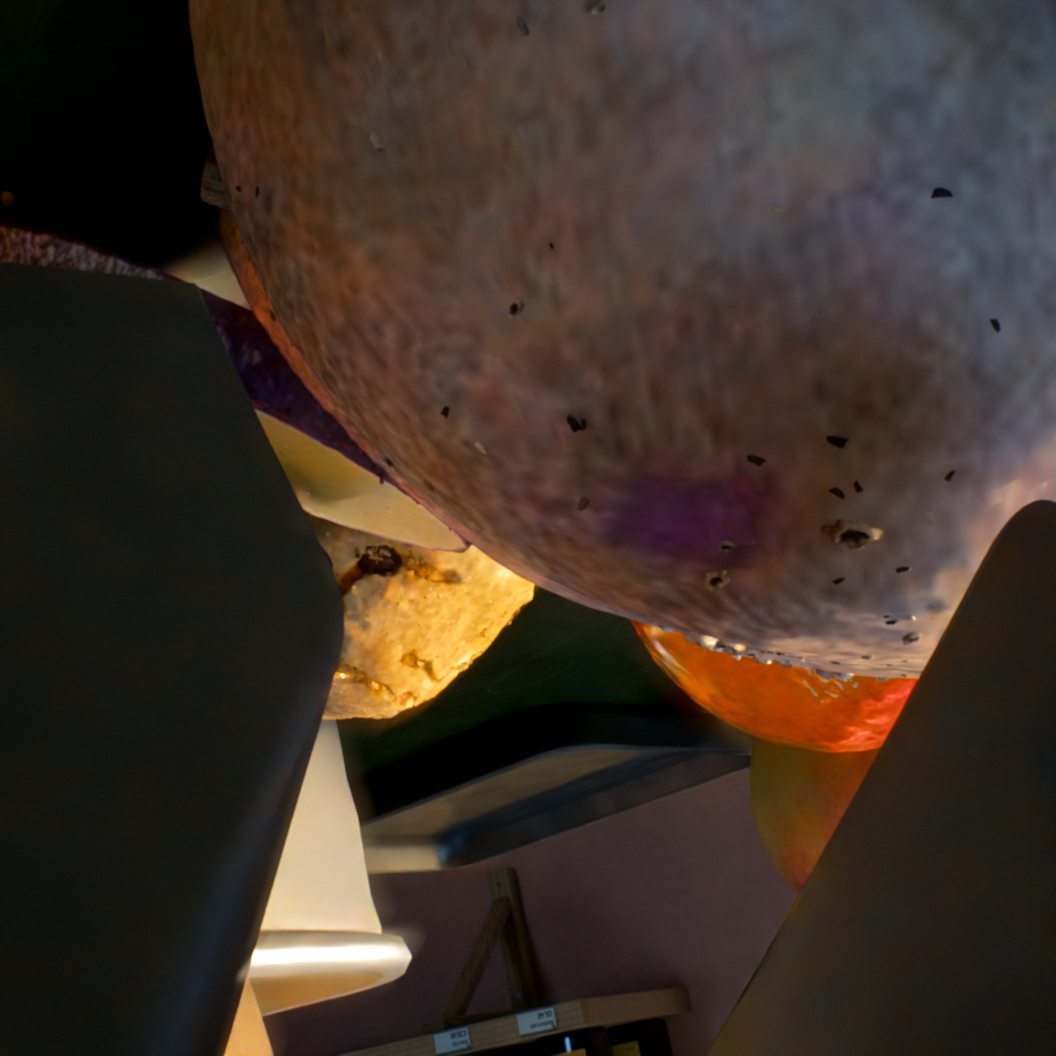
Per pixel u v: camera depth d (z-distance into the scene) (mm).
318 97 82
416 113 79
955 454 77
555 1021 1578
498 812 537
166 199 175
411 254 82
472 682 387
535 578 146
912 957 61
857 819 71
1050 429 77
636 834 1818
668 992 1707
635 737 429
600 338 78
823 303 74
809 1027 70
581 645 375
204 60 92
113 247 182
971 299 73
